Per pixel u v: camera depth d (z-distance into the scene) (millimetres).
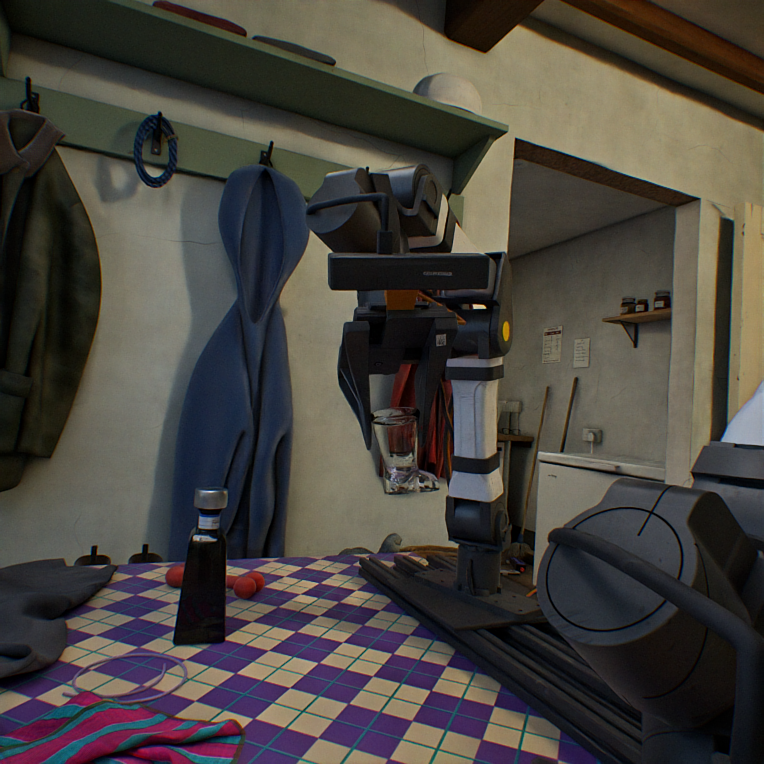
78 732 455
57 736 450
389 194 520
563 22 2019
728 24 1970
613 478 2977
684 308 2385
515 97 1968
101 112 1399
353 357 489
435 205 578
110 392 1414
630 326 3788
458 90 1599
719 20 1954
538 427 4521
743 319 2239
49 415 1314
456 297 750
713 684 180
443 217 612
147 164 1464
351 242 499
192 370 1498
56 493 1360
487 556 794
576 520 219
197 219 1510
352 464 1680
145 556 1372
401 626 779
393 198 522
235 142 1536
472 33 1821
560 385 4339
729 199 2432
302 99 1550
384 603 868
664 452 3469
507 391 4925
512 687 608
